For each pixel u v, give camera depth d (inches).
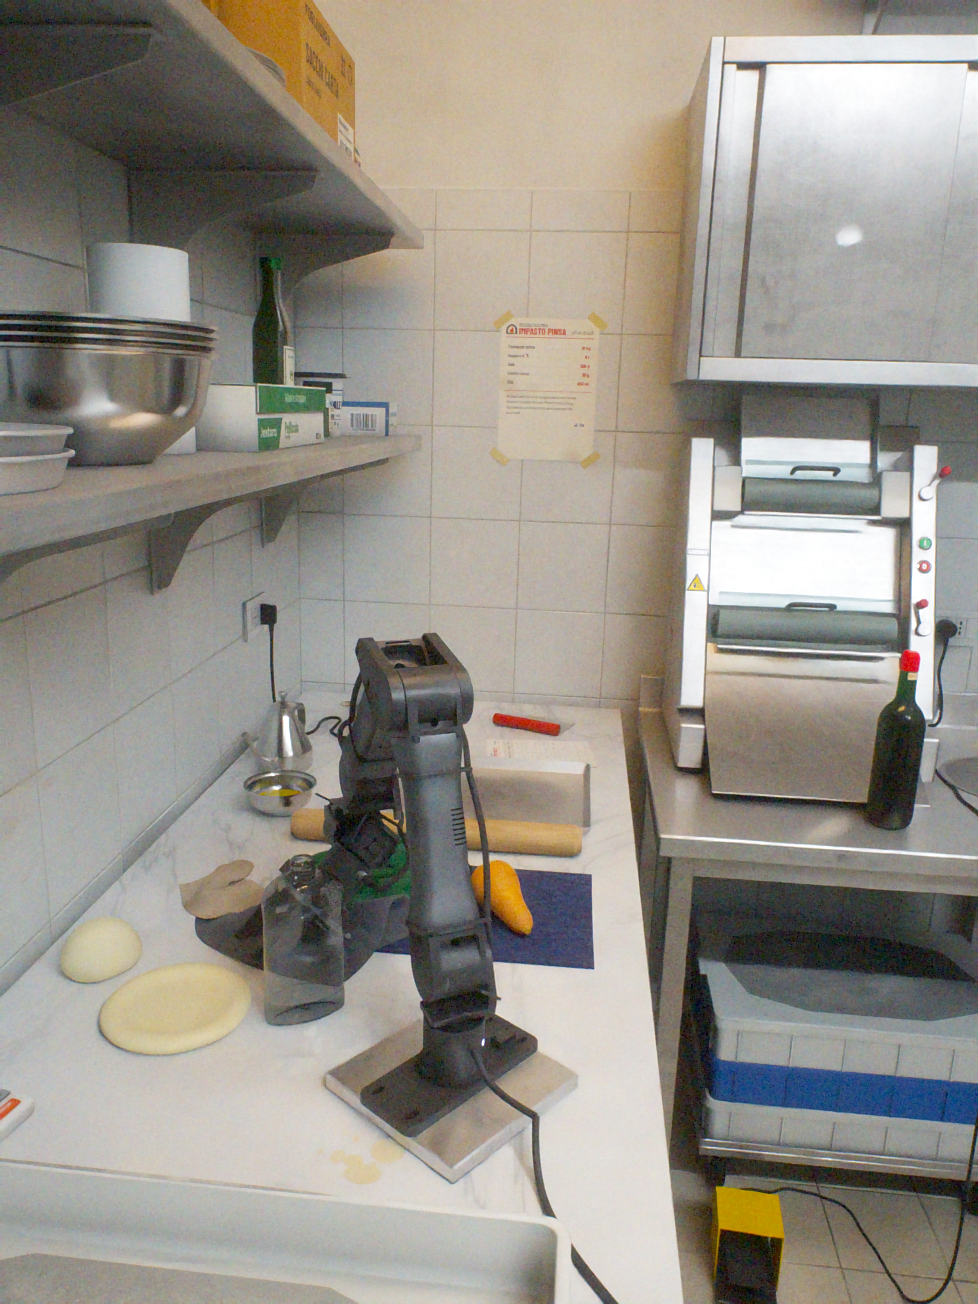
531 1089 38.10
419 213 82.00
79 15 32.00
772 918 93.89
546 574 88.20
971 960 83.45
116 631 55.22
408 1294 29.50
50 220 46.36
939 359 68.49
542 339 83.31
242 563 75.26
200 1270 30.10
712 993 77.60
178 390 36.97
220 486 37.56
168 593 61.96
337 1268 30.23
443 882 37.54
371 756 43.78
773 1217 71.10
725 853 62.67
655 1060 41.08
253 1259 30.48
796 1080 75.46
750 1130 76.93
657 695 88.24
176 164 52.34
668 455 84.60
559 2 77.37
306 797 63.61
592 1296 30.10
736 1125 76.96
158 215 54.53
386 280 83.57
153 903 52.56
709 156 65.91
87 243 49.85
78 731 51.55
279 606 85.16
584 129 79.36
